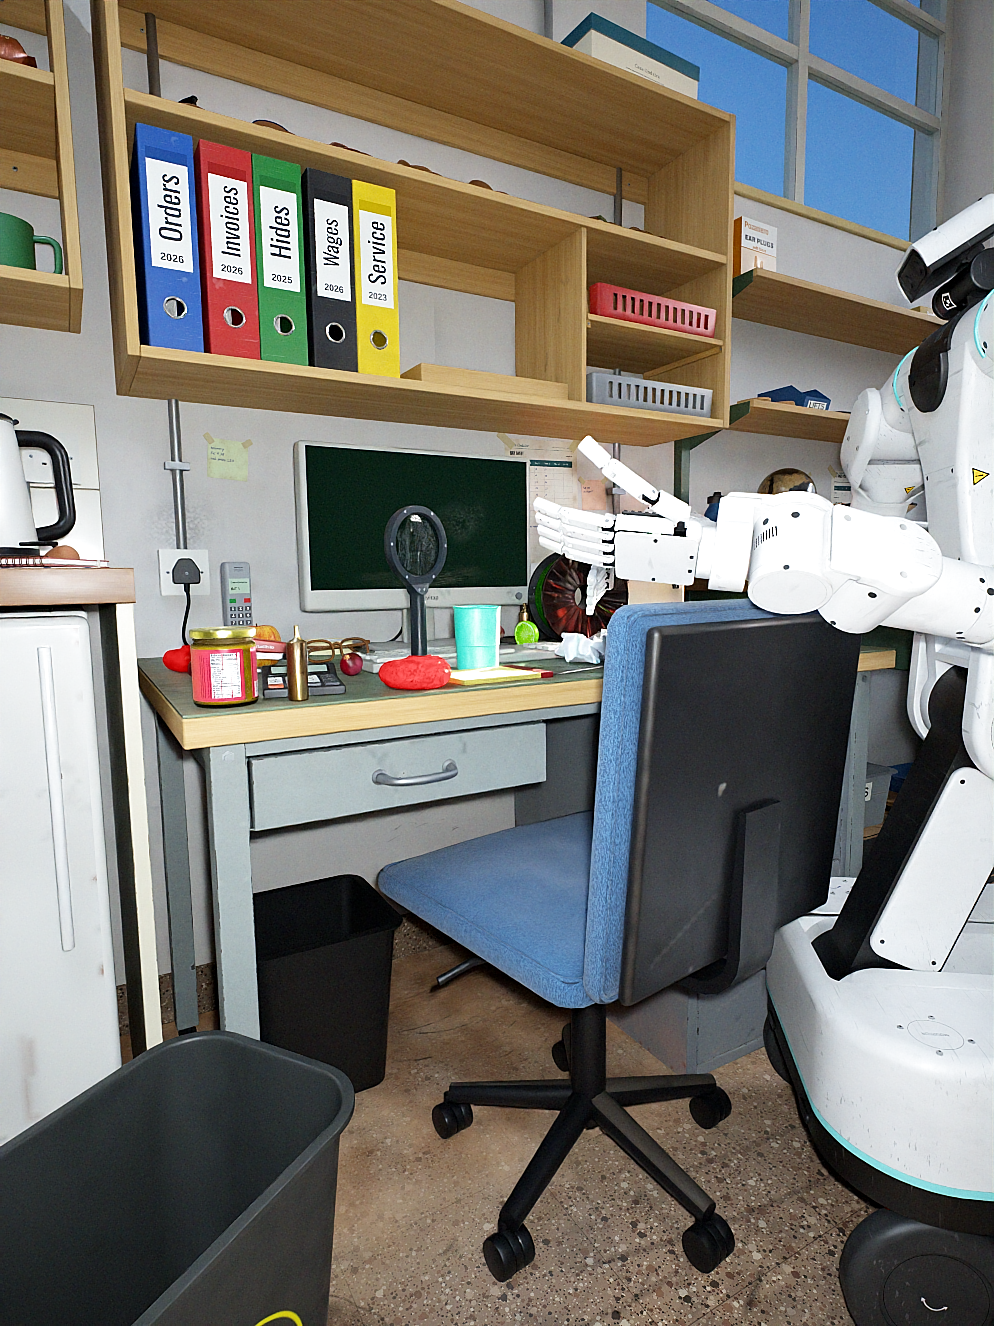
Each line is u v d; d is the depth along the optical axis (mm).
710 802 804
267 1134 813
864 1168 844
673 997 1333
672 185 1832
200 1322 576
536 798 1689
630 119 1657
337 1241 1011
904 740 2714
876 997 902
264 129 1194
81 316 1250
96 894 888
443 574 1535
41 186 1279
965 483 895
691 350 1759
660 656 713
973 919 1103
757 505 741
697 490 2106
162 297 1148
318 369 1271
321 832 1650
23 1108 871
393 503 1467
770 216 2147
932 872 951
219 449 1472
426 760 999
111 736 1258
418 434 1677
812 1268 963
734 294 1822
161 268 1144
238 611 1333
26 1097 871
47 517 1336
